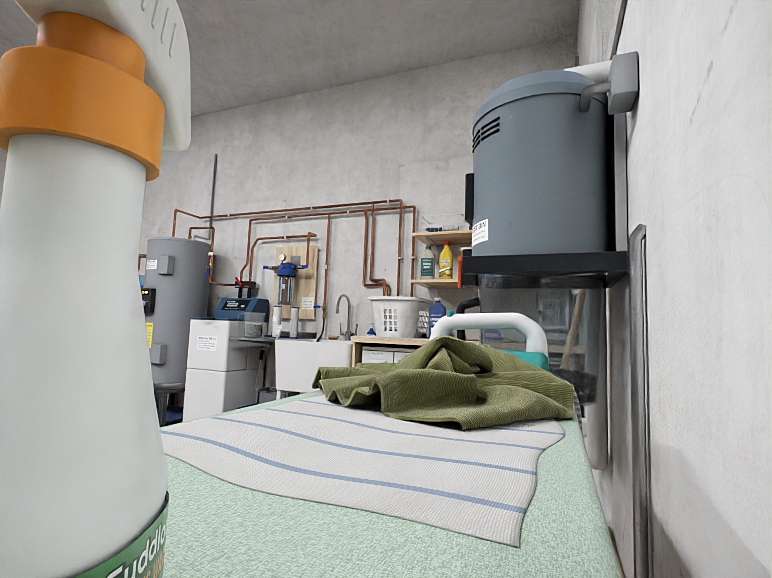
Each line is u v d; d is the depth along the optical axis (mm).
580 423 709
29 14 95
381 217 3310
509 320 757
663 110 596
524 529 189
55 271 86
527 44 2992
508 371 591
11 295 83
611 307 1141
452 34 2919
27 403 78
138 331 100
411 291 3088
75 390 82
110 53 97
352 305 3330
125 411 92
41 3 91
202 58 3289
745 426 341
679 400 520
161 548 103
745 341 341
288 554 162
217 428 346
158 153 106
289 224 3643
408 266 3181
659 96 619
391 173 3315
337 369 570
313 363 2731
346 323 3334
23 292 83
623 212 883
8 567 70
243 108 3983
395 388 433
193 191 4125
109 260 94
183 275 3428
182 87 131
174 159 4273
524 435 360
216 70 3440
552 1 2597
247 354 3356
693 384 468
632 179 833
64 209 88
